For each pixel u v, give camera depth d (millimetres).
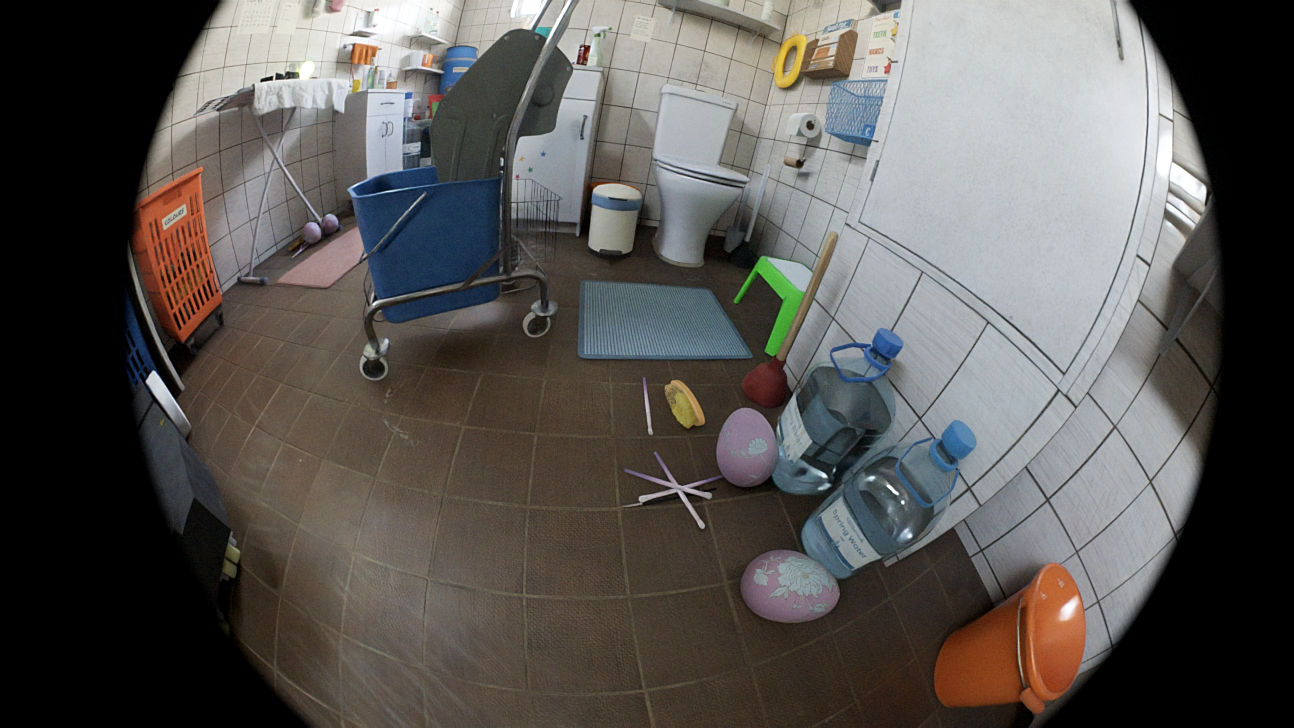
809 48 944
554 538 383
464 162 482
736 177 1059
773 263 1014
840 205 990
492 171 532
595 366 740
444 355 633
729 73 1365
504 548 342
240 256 440
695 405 630
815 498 526
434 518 334
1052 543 171
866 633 272
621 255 1239
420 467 395
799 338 790
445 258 533
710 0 1033
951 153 344
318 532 191
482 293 637
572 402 630
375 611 158
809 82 1096
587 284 1060
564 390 653
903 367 466
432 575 257
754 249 1625
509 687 160
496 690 149
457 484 401
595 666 226
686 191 1104
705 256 1549
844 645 260
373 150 1203
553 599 299
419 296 506
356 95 904
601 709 168
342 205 1261
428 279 526
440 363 609
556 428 565
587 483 483
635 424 620
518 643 224
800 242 1230
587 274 1133
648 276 1220
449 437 469
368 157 1175
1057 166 162
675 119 1328
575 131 1161
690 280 1267
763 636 290
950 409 356
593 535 405
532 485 450
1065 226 169
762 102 1480
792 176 1282
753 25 1153
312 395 378
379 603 172
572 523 413
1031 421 214
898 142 456
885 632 265
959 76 280
